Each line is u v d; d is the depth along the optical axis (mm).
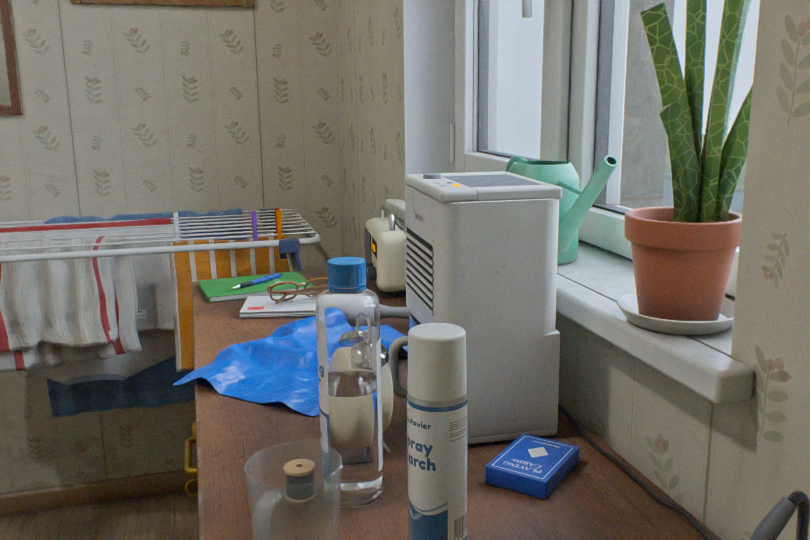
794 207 612
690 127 761
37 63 2198
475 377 867
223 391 1055
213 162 2379
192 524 2355
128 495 2505
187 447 1168
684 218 762
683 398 772
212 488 800
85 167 2286
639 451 857
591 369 951
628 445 879
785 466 641
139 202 2346
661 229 737
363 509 757
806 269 604
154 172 2340
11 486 2416
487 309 853
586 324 873
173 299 1976
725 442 713
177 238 1941
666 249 743
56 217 2191
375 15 1887
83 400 2297
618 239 1105
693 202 765
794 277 617
